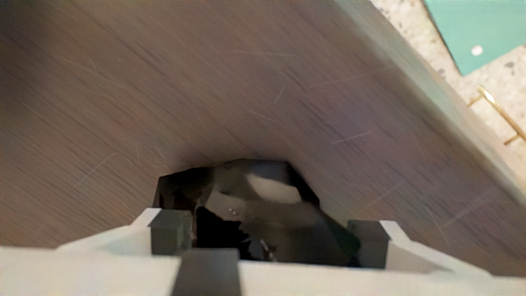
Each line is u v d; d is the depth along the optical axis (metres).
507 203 0.122
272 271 0.067
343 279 0.064
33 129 0.141
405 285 0.063
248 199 0.117
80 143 0.140
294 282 0.063
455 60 0.894
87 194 0.154
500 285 0.064
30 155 0.148
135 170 0.142
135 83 0.123
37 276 0.063
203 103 0.122
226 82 0.117
